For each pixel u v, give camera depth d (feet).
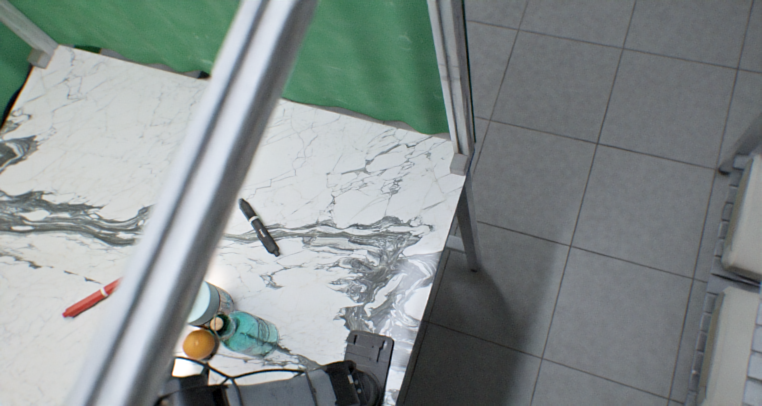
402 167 3.884
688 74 6.697
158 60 4.356
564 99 6.827
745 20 6.782
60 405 3.759
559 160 6.628
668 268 6.132
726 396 4.852
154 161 4.168
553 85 6.897
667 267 6.136
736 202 5.539
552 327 6.128
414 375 6.190
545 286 6.255
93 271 3.992
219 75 1.208
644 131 6.582
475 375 6.102
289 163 4.012
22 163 4.319
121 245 4.017
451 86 3.070
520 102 6.897
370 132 3.991
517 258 6.382
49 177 4.253
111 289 3.880
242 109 1.177
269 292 3.771
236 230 3.927
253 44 1.244
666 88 6.687
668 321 5.987
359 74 3.510
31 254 4.096
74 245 4.069
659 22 6.928
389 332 3.587
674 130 6.537
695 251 6.142
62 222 4.133
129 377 1.053
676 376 5.835
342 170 3.940
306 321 3.681
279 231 3.880
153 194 4.094
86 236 4.075
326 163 3.972
